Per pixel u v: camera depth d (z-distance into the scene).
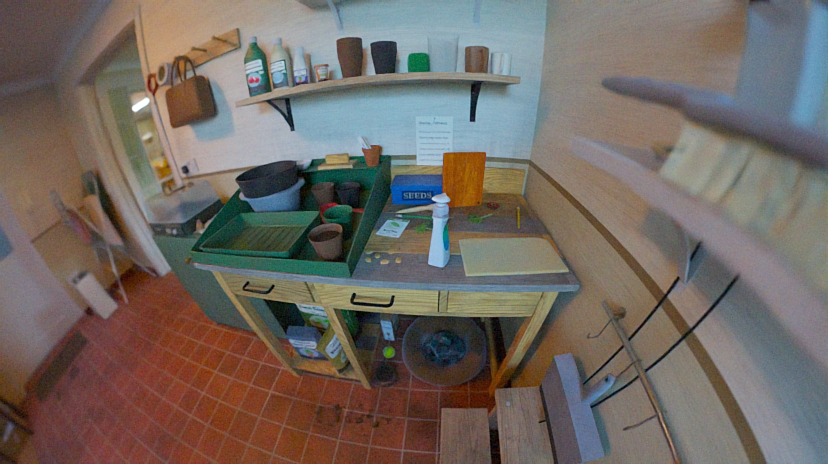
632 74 0.300
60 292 0.815
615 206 0.406
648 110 0.284
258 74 0.649
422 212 0.821
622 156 0.161
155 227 0.811
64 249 0.842
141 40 0.528
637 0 0.221
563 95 0.579
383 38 0.679
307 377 1.085
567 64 0.524
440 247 0.546
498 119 0.824
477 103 0.797
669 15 0.174
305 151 0.944
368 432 0.875
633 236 0.353
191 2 0.500
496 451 0.791
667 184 0.113
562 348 0.585
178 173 1.004
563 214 0.638
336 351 0.912
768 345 0.093
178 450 0.598
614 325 0.345
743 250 0.060
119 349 0.932
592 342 0.452
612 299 0.404
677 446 0.168
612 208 0.416
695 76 0.174
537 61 0.680
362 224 0.622
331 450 0.790
